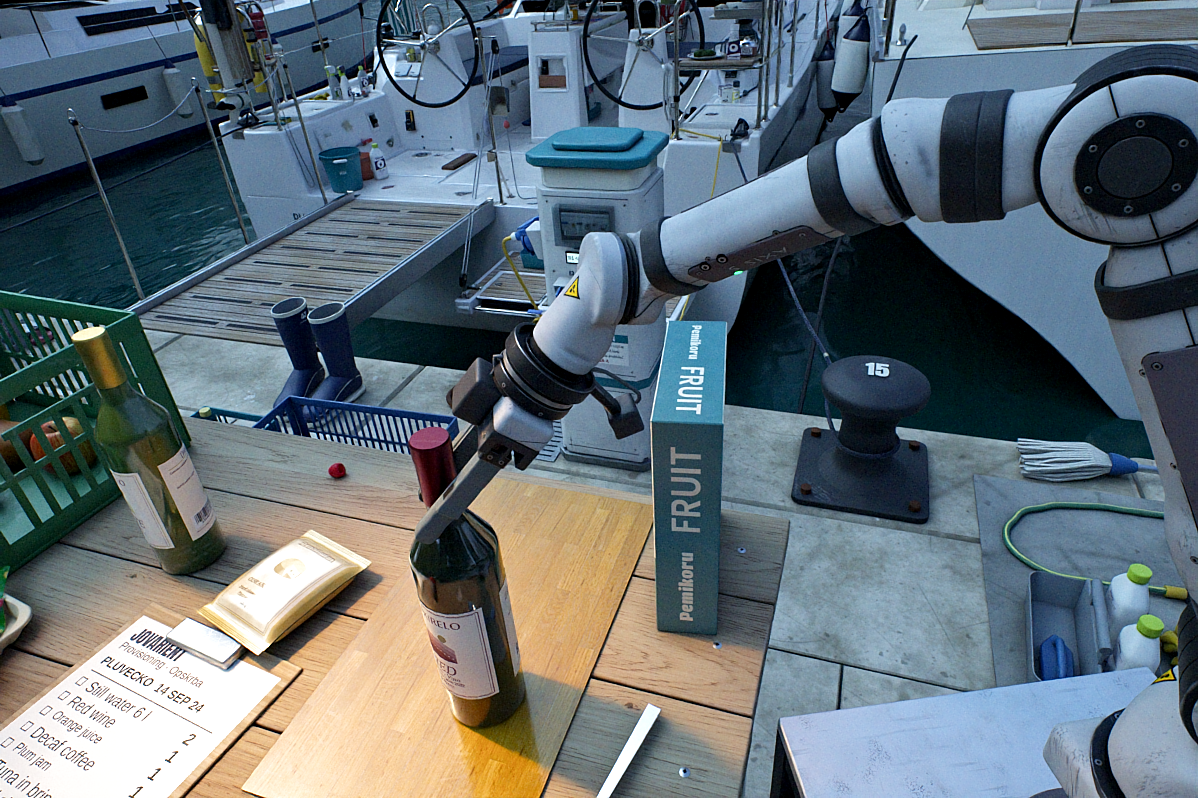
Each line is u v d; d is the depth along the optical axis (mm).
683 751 666
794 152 5573
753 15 3994
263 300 3691
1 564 896
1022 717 702
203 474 1059
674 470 663
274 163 5098
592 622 791
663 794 635
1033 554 1974
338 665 763
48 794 662
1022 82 3316
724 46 5172
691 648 759
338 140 5437
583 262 494
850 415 2109
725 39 5323
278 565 836
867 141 355
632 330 2111
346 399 2807
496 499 970
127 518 986
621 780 647
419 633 792
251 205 5358
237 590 812
